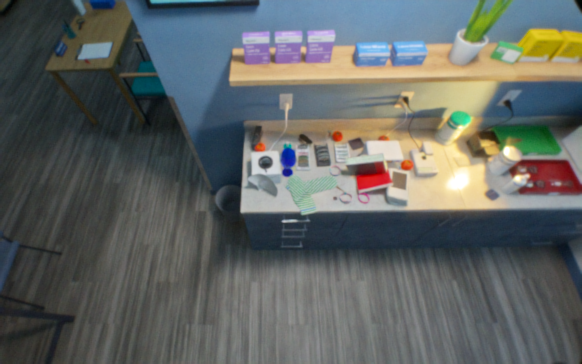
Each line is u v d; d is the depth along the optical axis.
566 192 1.471
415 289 2.161
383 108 1.632
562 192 1.473
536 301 2.088
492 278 2.180
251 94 1.542
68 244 2.427
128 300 2.187
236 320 2.096
